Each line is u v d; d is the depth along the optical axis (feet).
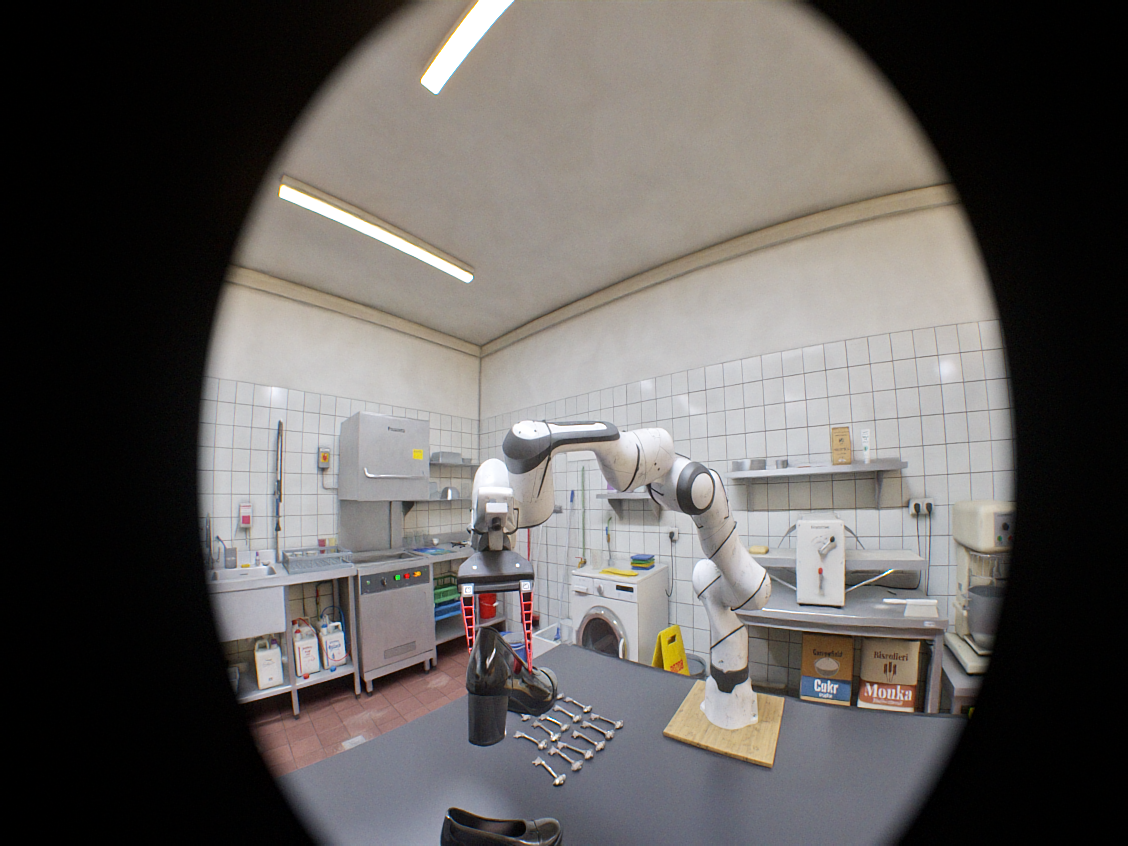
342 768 2.304
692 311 8.871
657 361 9.448
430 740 2.866
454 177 6.114
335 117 4.292
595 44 4.043
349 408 9.755
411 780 2.354
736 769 2.512
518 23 3.676
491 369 13.864
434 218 7.102
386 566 8.540
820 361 7.030
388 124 4.726
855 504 6.563
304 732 6.022
